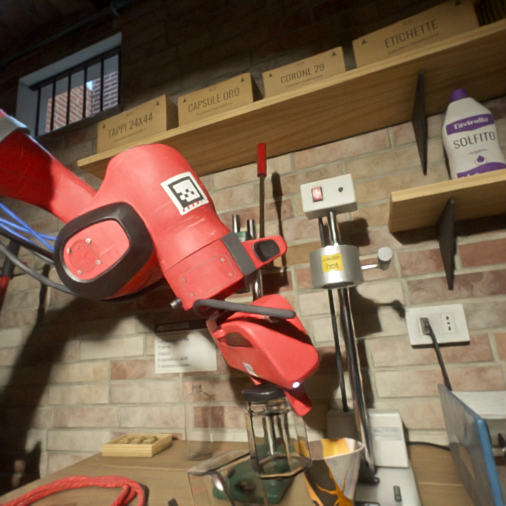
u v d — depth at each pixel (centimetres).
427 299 81.0
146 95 127.4
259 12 115.8
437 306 76.1
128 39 137.1
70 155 136.1
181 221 33.3
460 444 50.3
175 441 94.4
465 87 79.3
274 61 110.2
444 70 73.4
